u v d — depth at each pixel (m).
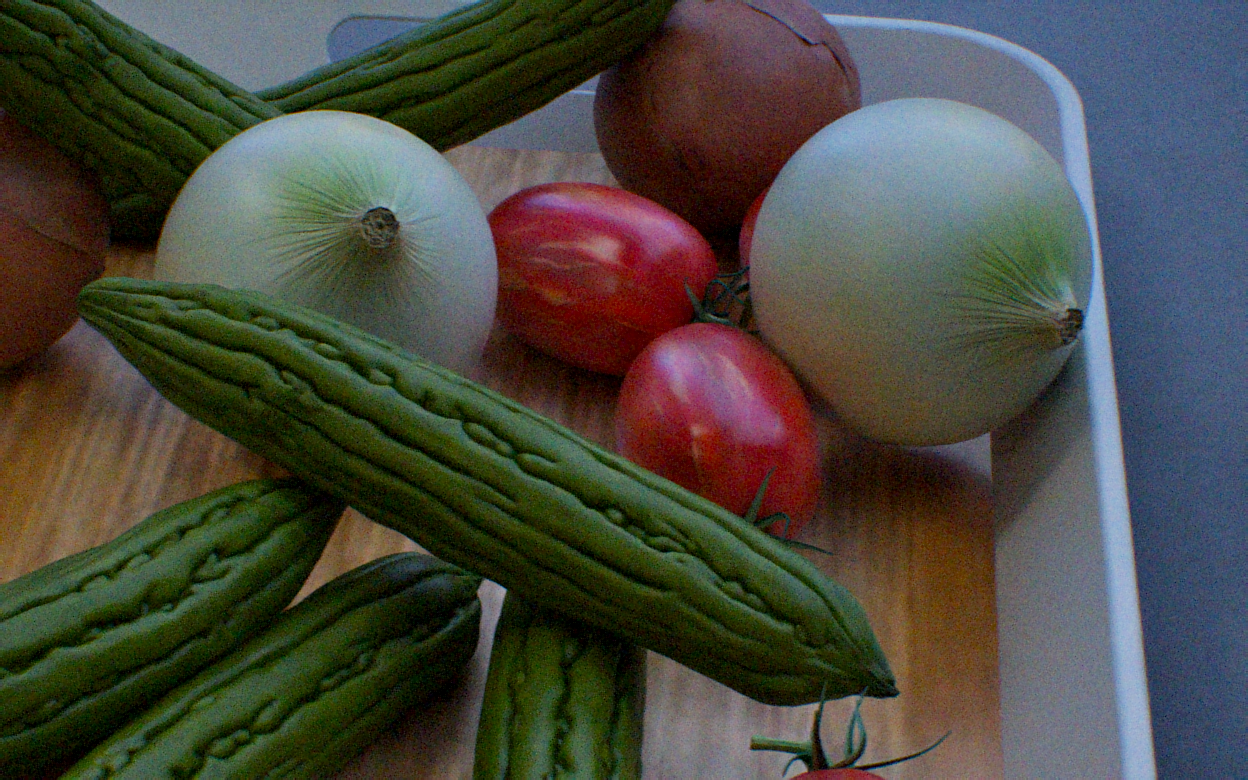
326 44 0.910
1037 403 0.762
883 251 0.709
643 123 0.830
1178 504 0.771
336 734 0.647
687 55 0.826
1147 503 0.771
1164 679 0.710
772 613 0.627
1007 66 0.888
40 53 0.735
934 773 0.668
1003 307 0.711
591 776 0.612
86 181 0.775
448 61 0.826
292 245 0.716
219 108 0.776
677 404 0.713
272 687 0.636
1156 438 0.797
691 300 0.768
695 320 0.774
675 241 0.772
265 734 0.629
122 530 0.737
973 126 0.725
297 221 0.717
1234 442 0.796
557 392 0.794
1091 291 0.744
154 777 0.605
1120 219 0.895
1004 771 0.668
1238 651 0.719
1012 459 0.759
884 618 0.715
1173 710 0.700
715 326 0.742
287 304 0.672
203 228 0.726
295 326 0.662
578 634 0.654
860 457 0.772
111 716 0.621
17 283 0.759
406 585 0.675
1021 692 0.681
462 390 0.656
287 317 0.662
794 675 0.625
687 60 0.825
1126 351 0.833
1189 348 0.835
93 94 0.749
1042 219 0.719
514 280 0.786
